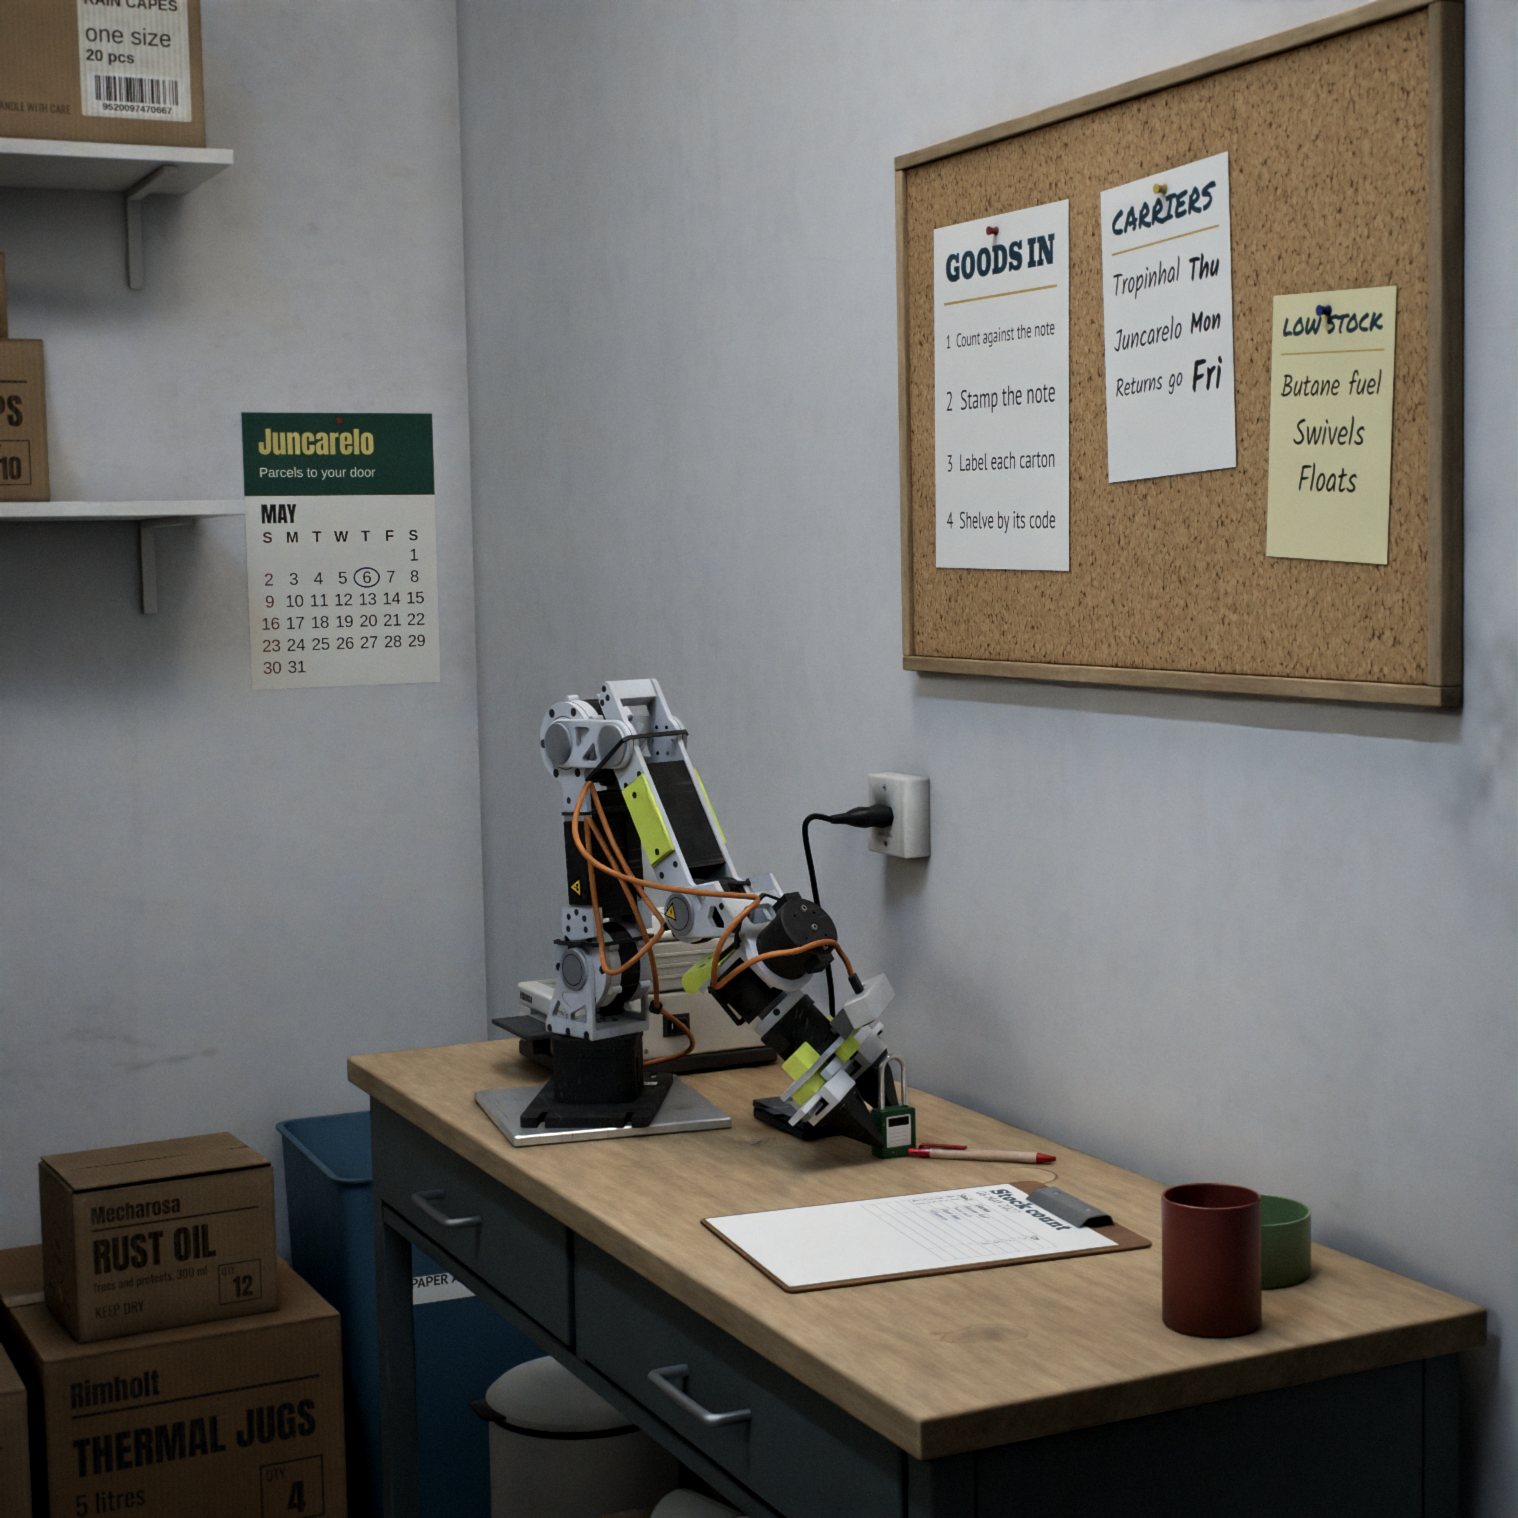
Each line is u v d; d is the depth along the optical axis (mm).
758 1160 2299
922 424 2504
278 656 3733
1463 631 1819
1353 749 1940
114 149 3289
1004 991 2450
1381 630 1877
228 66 3644
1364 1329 1768
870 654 2669
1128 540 2180
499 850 3819
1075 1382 1668
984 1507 1655
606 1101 2458
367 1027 3833
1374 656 1886
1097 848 2282
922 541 2518
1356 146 1873
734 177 2916
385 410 3782
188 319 3643
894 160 2515
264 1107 3770
